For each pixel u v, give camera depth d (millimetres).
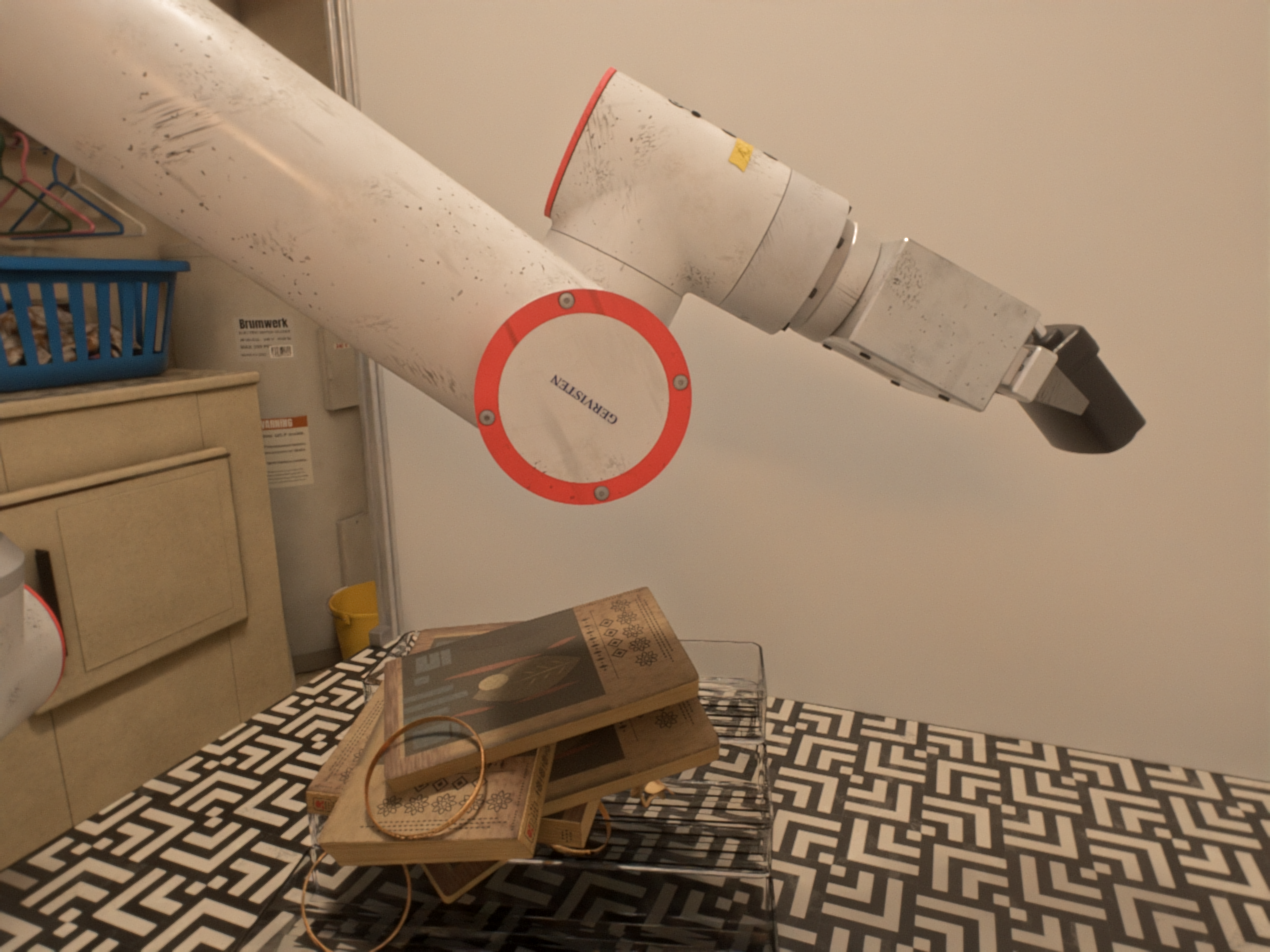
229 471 1806
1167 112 572
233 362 2220
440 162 788
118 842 588
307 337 2284
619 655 487
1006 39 597
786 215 390
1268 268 570
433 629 568
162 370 1824
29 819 1493
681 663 470
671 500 776
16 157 2075
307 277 286
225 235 282
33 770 1493
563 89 727
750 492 745
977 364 397
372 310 289
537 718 449
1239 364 588
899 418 683
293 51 2615
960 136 622
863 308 394
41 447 1464
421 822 415
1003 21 596
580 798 444
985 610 691
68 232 1772
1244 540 611
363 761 462
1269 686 625
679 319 734
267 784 654
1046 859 558
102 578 1548
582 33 710
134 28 260
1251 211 566
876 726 728
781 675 773
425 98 779
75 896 536
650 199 384
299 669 2393
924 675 722
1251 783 639
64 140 274
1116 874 543
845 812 610
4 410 1392
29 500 1416
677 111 392
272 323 2222
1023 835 583
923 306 390
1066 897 524
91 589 1530
